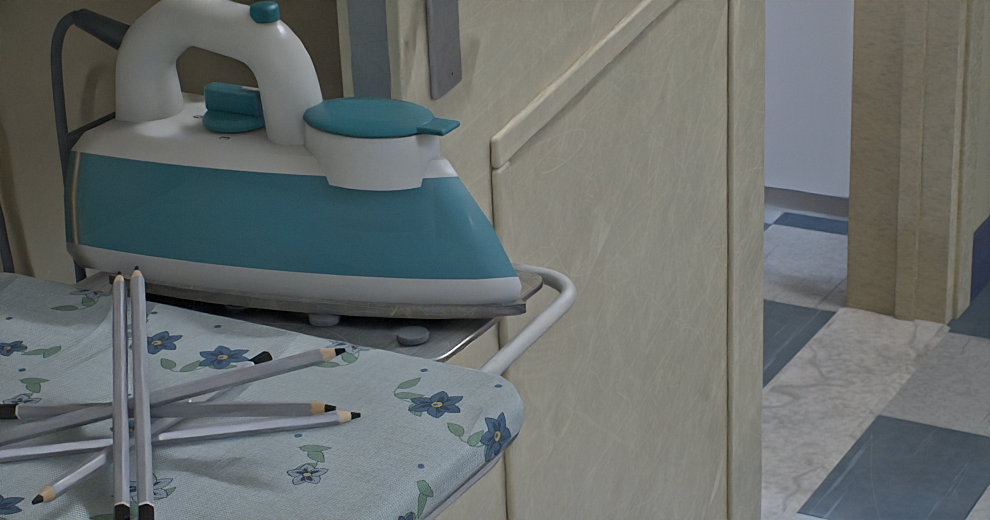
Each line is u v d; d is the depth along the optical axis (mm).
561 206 1484
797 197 3503
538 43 1401
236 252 1049
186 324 1013
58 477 833
